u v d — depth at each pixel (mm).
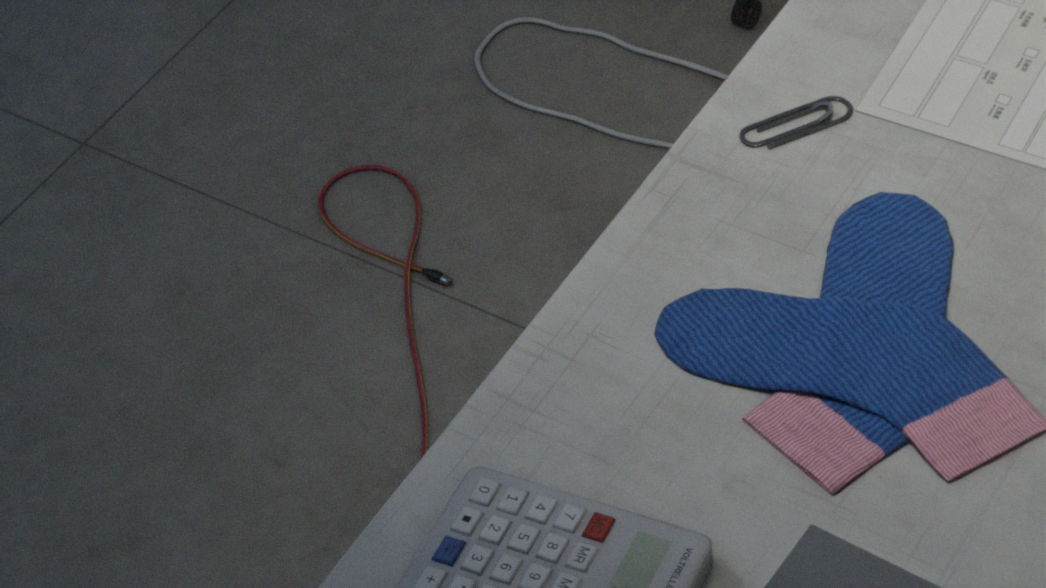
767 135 1479
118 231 2565
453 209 2558
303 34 2774
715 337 1359
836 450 1297
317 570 2234
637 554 1239
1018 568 1241
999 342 1349
